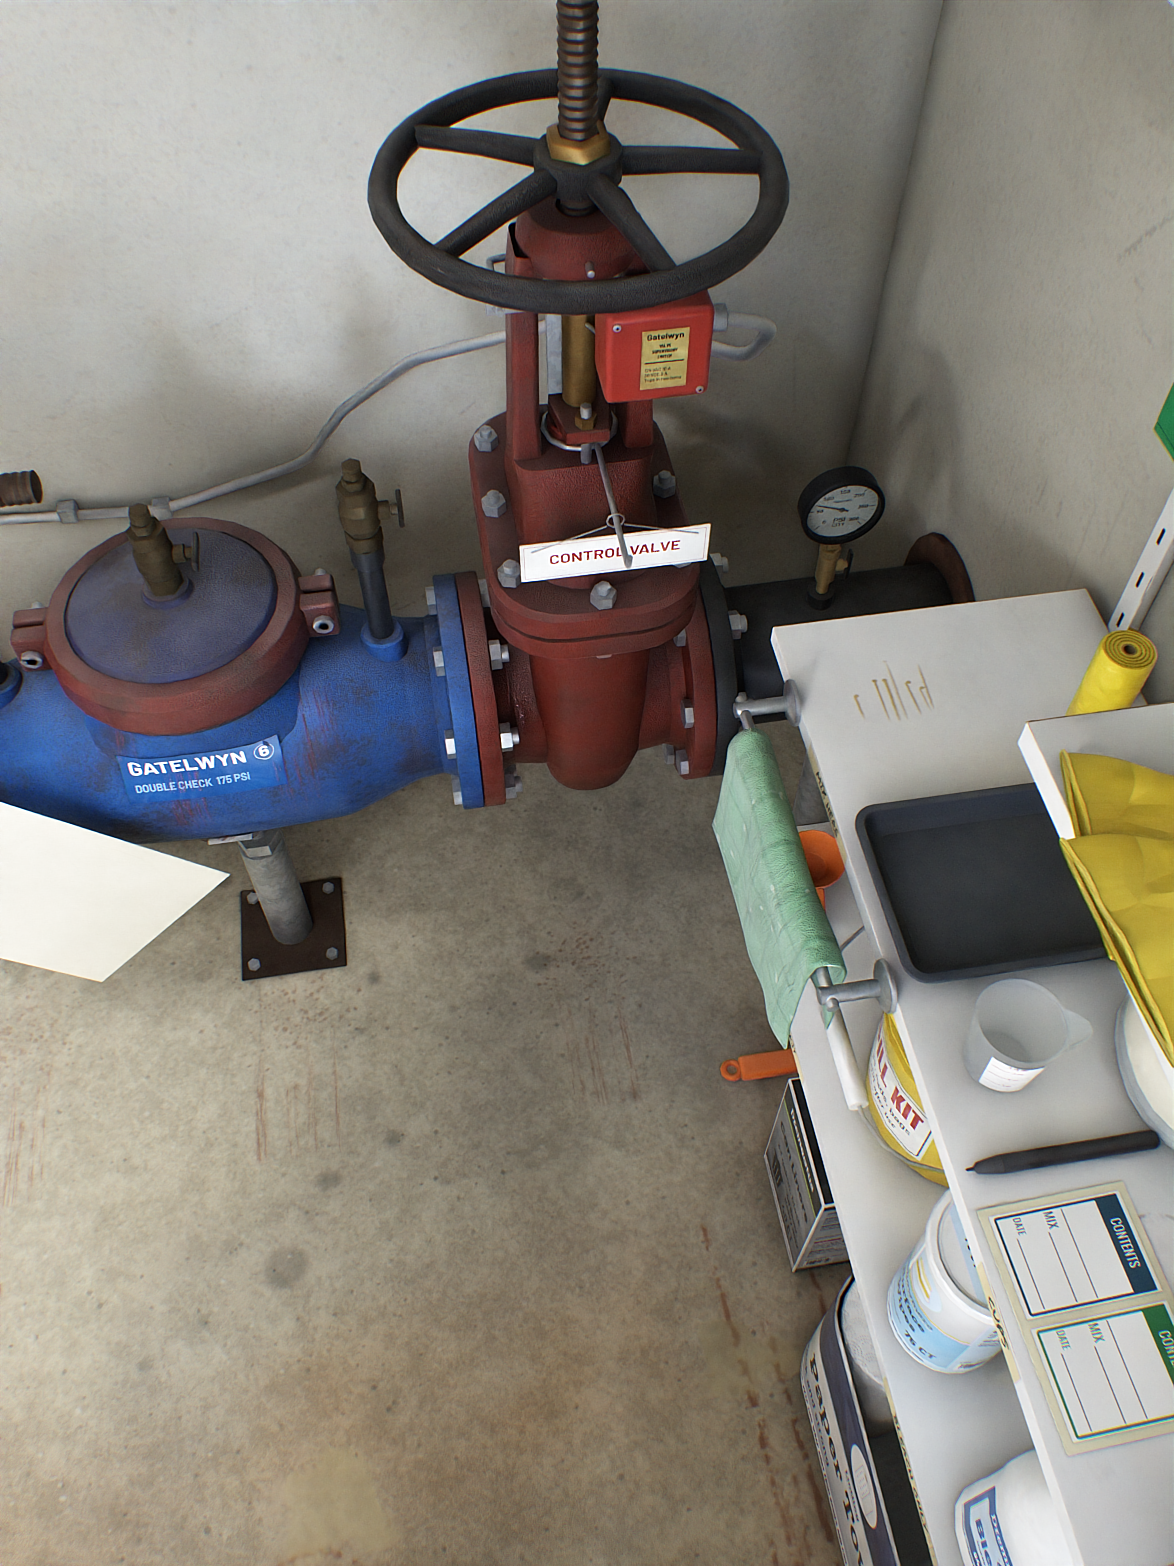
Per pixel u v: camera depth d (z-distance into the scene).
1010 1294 0.843
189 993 1.874
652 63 1.374
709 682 1.447
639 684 1.427
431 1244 1.668
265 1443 1.536
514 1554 1.469
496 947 1.914
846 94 1.435
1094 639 1.168
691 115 1.133
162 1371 1.582
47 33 1.260
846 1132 1.257
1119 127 1.077
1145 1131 0.894
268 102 1.345
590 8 0.945
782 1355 1.589
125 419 1.625
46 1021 1.850
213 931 1.933
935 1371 1.133
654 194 1.494
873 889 1.019
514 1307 1.623
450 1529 1.484
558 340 1.145
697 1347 1.594
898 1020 0.966
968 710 1.122
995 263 1.330
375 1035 1.835
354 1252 1.663
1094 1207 0.874
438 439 1.726
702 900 1.958
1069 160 1.162
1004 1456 1.095
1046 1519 0.884
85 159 1.362
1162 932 0.588
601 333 1.101
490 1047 1.823
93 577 1.377
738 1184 1.710
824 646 1.165
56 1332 1.609
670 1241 1.668
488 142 1.067
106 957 1.611
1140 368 1.093
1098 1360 0.818
